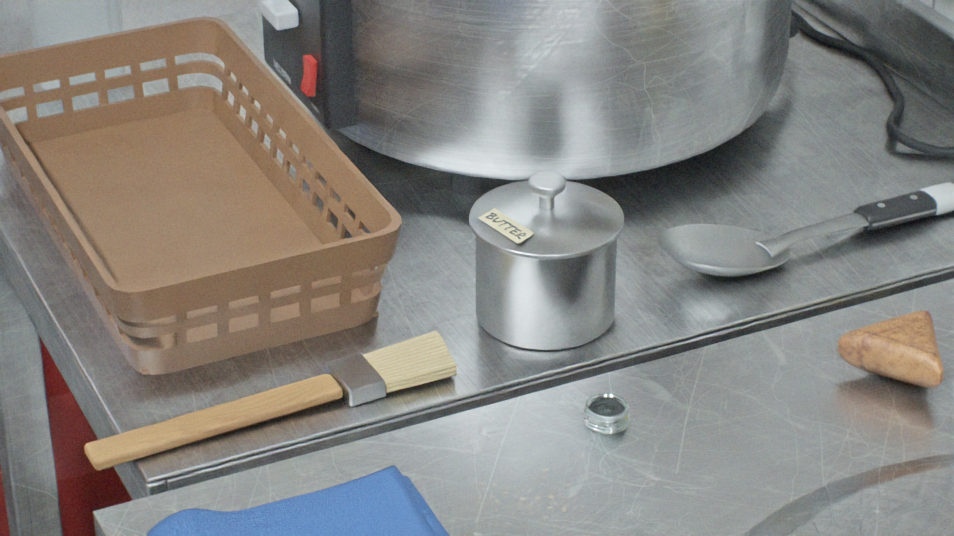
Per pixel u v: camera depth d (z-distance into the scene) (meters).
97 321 1.453
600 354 1.418
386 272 1.506
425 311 1.463
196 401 1.373
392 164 1.638
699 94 1.562
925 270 1.506
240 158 1.638
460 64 1.523
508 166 1.557
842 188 1.605
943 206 1.561
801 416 1.286
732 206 1.583
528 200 1.424
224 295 1.379
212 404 1.370
